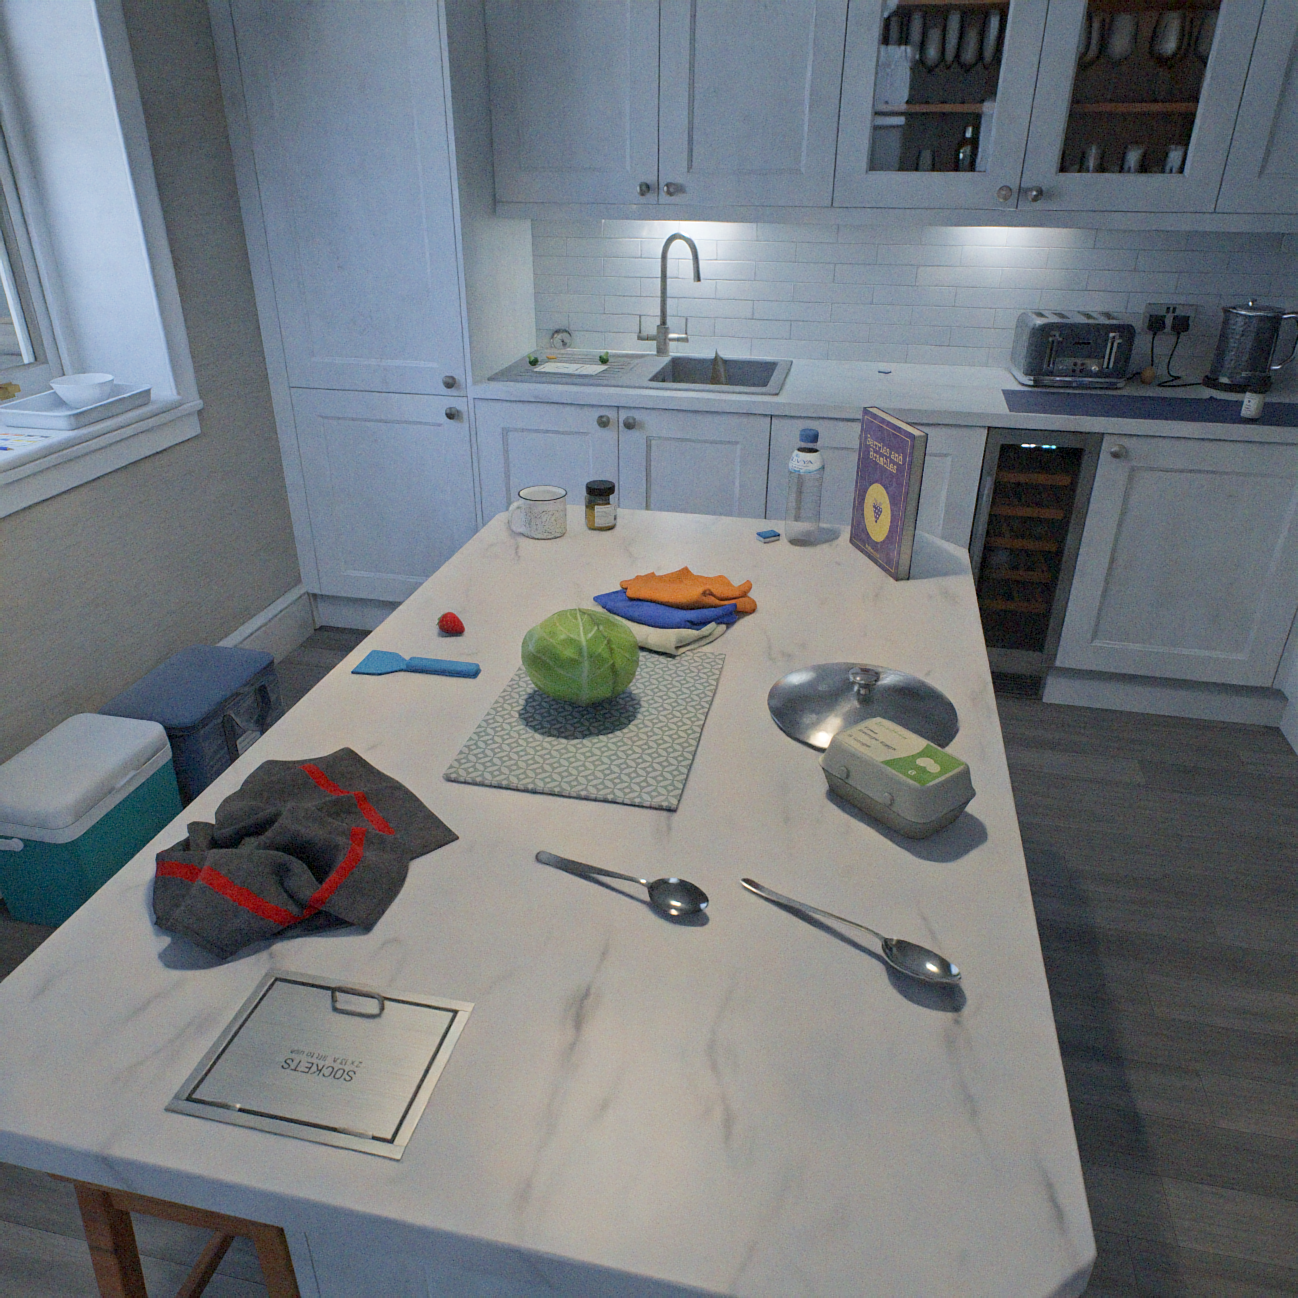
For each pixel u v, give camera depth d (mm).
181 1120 758
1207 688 3021
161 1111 765
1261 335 2890
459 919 954
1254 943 2208
